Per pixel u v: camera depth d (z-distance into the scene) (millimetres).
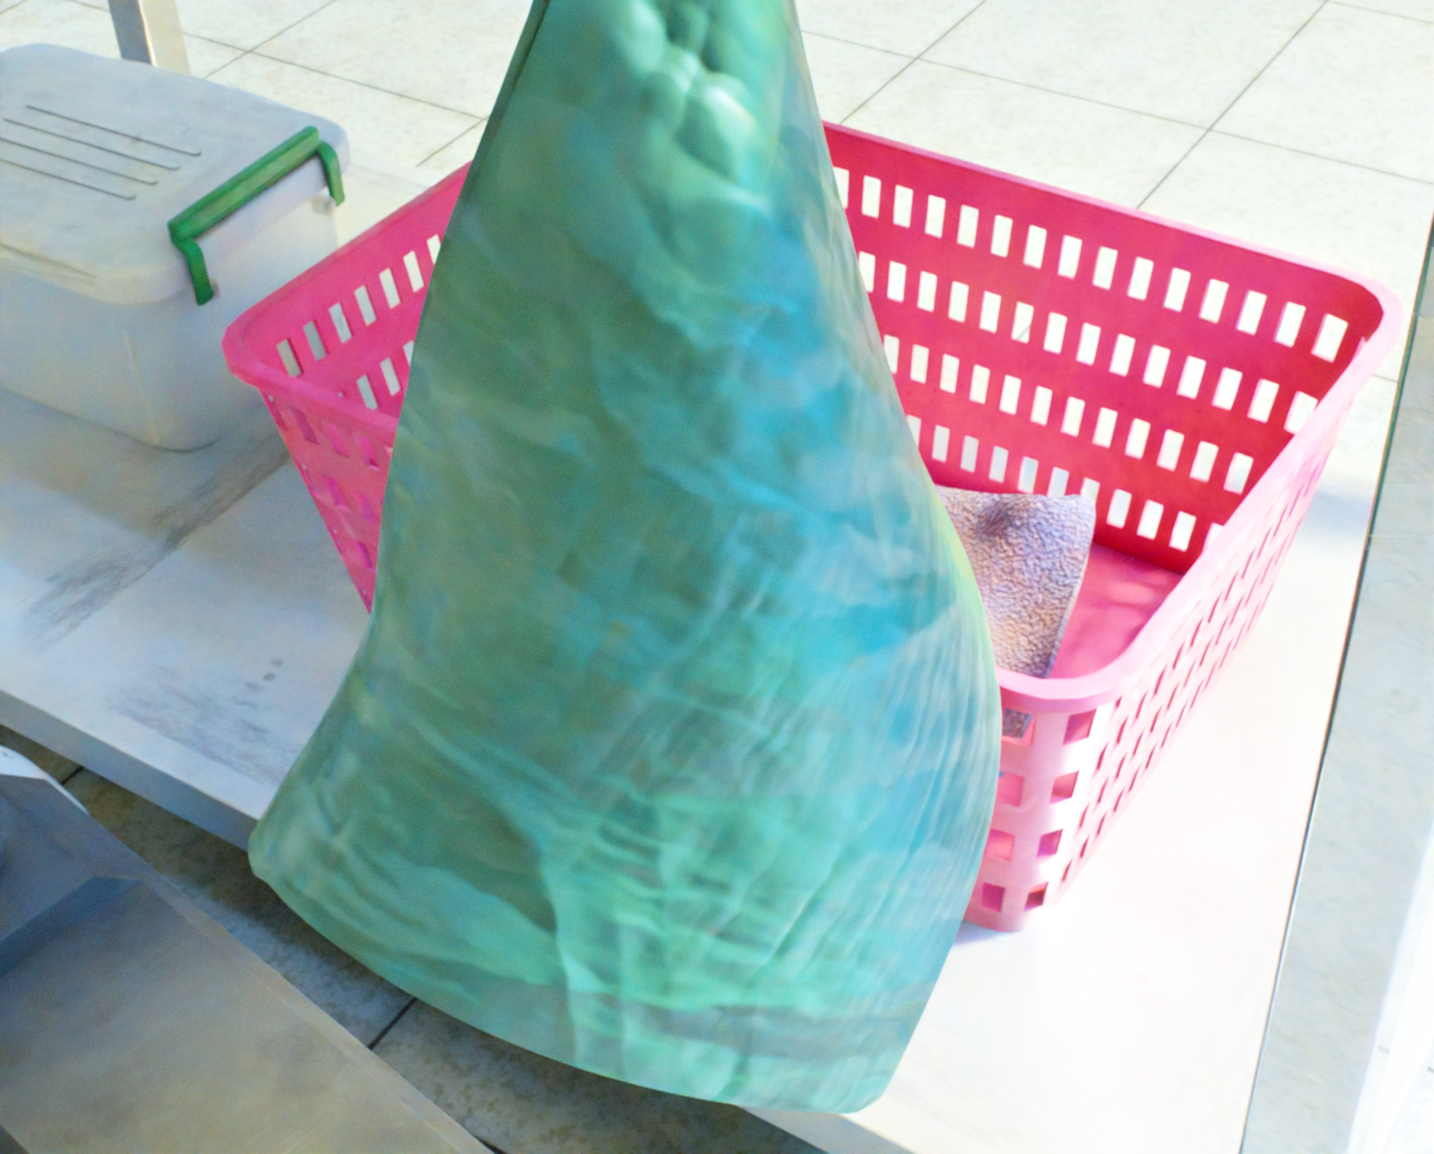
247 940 1212
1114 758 933
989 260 1162
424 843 560
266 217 1263
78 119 1346
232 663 1159
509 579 529
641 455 508
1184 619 867
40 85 1390
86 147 1320
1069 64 2001
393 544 556
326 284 1100
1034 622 1025
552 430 508
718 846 563
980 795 630
